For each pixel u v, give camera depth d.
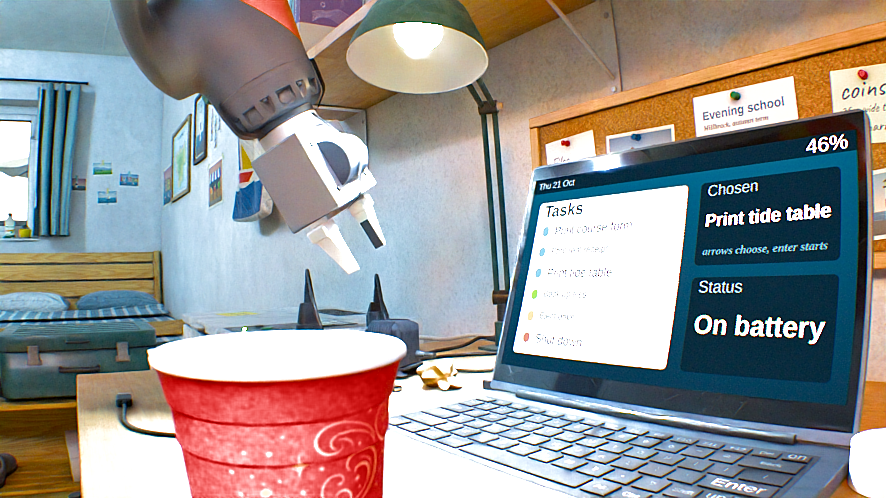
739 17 0.583
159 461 0.359
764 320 0.340
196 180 2.960
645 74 0.698
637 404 0.396
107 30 3.515
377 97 1.228
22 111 3.758
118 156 3.975
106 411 0.482
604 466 0.304
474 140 0.994
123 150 3.997
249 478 0.145
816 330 0.310
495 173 0.948
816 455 0.272
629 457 0.316
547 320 0.493
